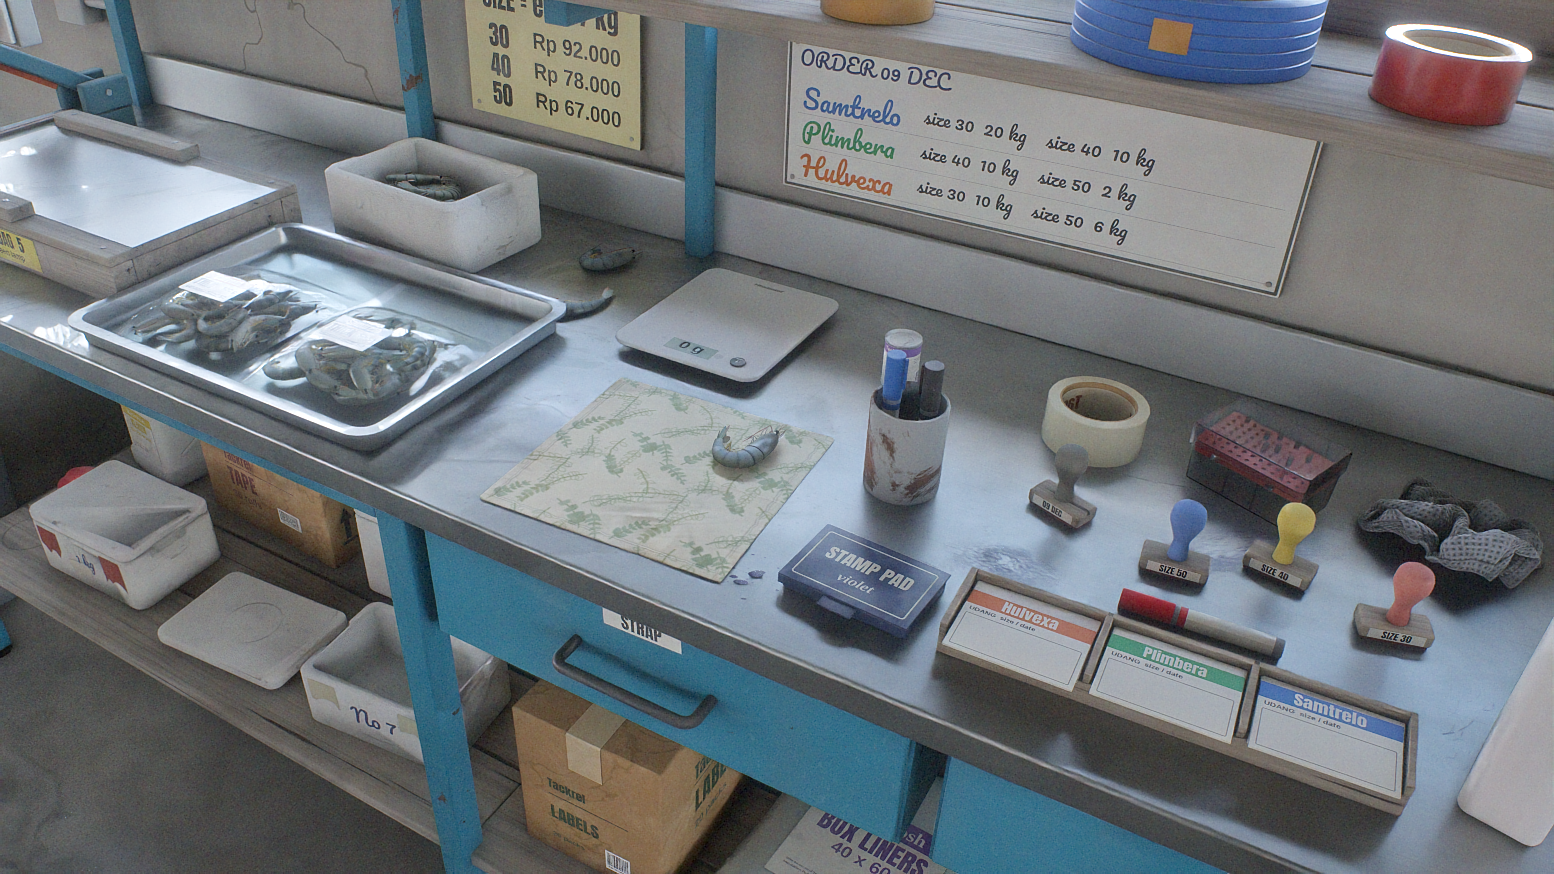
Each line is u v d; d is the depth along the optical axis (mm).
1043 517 1092
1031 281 1362
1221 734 830
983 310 1412
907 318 1425
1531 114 862
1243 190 1216
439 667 1283
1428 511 1047
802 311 1392
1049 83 925
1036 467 1162
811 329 1355
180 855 1727
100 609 1814
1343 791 817
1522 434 1166
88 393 2496
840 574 987
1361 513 1079
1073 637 912
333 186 1517
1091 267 1354
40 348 1321
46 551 1870
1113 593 1003
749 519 1072
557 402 1234
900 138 1385
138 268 1383
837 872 1392
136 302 1360
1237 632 943
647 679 1072
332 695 1579
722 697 1029
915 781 992
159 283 1381
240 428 1178
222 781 1848
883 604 957
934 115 1350
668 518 1069
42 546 1937
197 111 1985
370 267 1482
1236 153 1202
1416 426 1217
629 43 1511
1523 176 788
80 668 2042
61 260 1399
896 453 1069
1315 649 951
